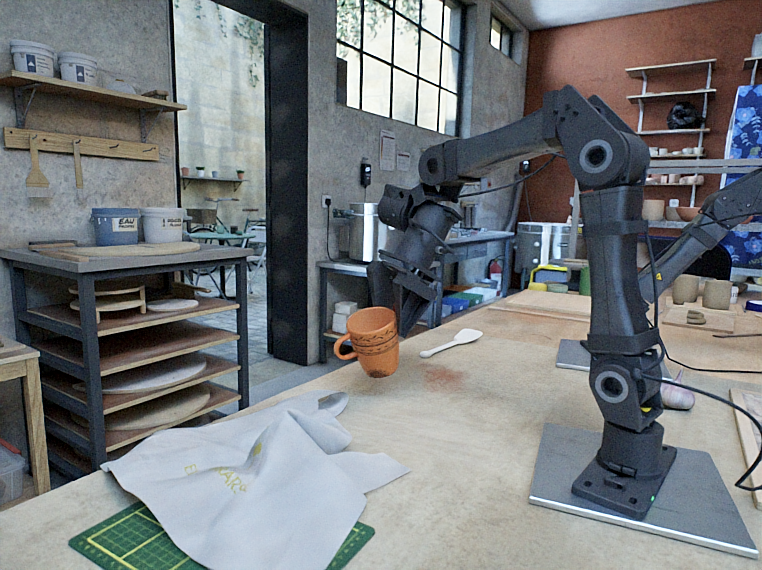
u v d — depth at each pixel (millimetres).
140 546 464
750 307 1669
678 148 5479
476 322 1396
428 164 767
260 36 7797
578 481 565
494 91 5481
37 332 1954
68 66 1813
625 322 564
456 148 709
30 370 1534
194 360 2120
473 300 4339
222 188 7536
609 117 611
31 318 1775
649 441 565
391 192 823
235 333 2138
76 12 1936
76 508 522
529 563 460
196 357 2161
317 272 3330
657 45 5463
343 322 3349
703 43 5236
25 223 1876
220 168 7461
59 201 1964
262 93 7963
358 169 3574
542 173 6322
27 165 1857
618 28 5652
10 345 1553
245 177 7879
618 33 5659
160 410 1933
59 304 1970
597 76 5831
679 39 5350
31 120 1851
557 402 840
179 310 1917
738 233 3006
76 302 1758
